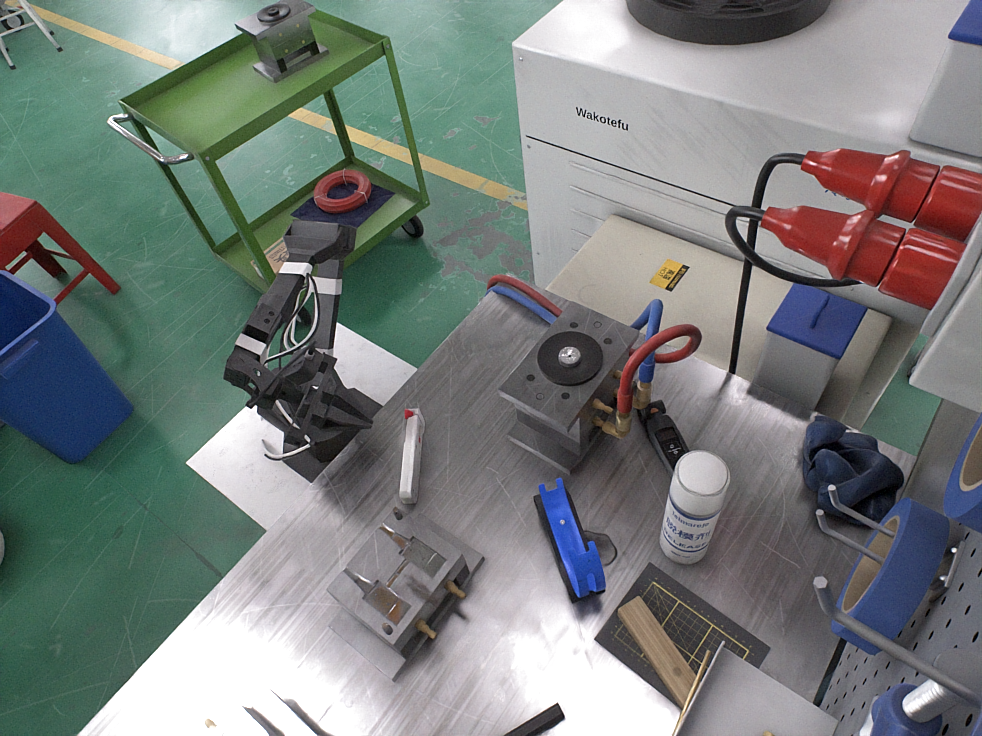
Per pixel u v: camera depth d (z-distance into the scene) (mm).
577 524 957
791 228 666
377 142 3016
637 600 888
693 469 793
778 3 1302
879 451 1002
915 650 428
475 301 2368
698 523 826
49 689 1726
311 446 1239
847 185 707
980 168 992
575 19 1385
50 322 1857
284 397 1016
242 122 1869
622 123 1330
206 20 3961
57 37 4051
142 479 2078
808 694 826
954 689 234
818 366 1051
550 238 1727
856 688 526
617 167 1418
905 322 1255
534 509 1013
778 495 982
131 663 1742
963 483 342
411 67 3375
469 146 2921
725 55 1242
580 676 867
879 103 1105
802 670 842
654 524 977
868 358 1199
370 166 2607
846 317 1047
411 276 2479
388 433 1125
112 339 2460
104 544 1958
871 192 692
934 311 609
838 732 511
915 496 907
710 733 531
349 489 1069
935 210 662
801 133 1120
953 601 404
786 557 928
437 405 1147
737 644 866
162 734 883
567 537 951
